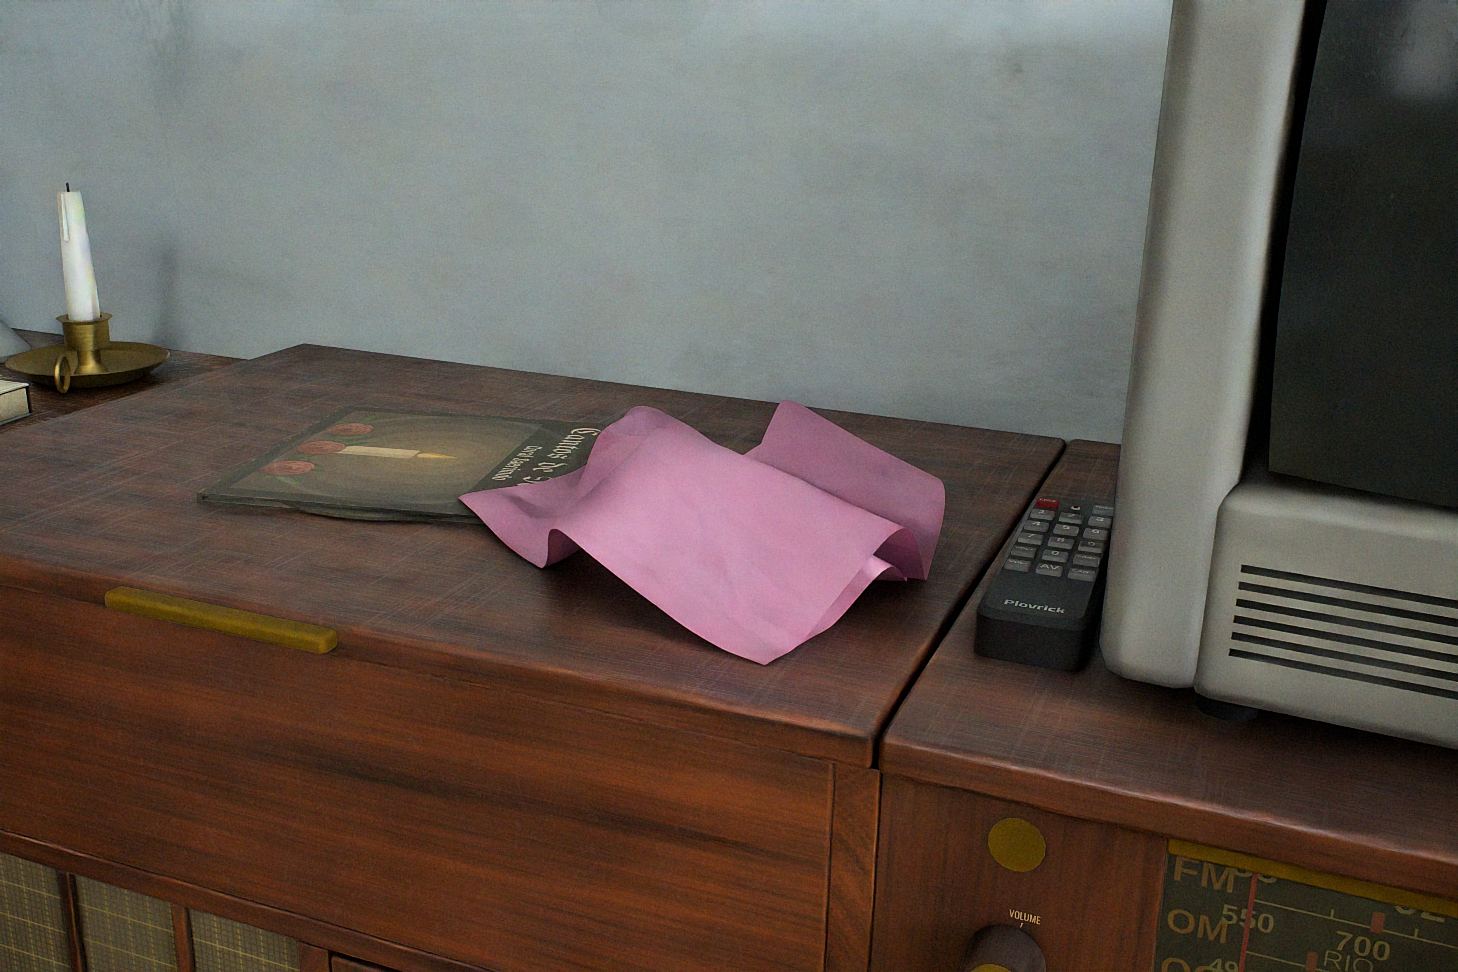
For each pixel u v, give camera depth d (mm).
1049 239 896
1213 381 496
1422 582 486
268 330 1149
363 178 1075
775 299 977
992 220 906
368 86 1051
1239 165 474
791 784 556
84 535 706
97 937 750
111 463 816
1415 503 495
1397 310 468
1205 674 527
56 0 1136
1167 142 484
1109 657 543
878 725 539
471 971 649
